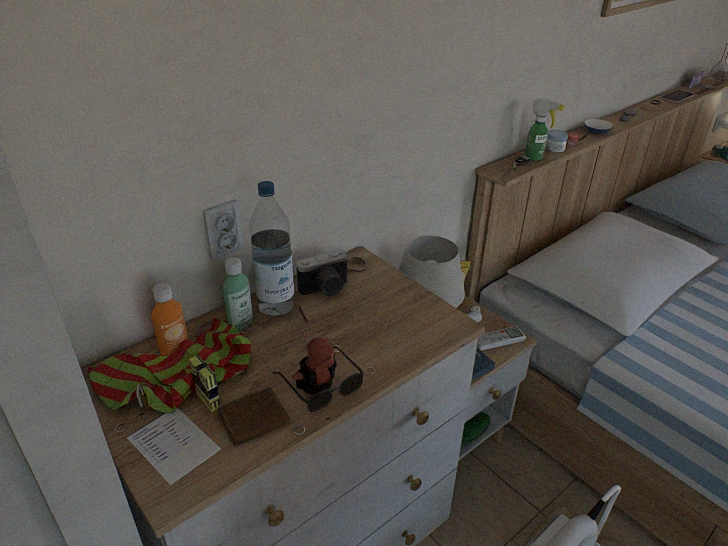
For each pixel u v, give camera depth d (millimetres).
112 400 1163
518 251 2163
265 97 1259
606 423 1811
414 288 1505
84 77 1014
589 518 835
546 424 2032
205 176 1251
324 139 1414
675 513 1743
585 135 2069
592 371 1794
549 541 803
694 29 2396
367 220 1642
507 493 2002
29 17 924
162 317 1211
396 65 1456
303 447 1138
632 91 2293
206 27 1111
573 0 1796
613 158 2319
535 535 1820
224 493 1032
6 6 899
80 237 1135
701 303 2017
